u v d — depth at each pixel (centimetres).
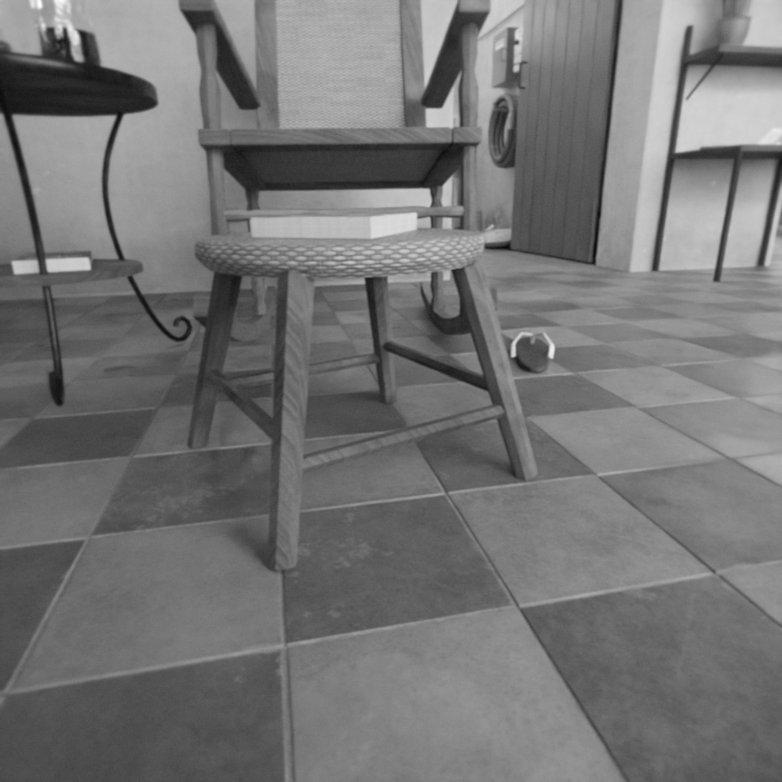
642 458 74.0
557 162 313.6
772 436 80.1
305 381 52.4
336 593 49.4
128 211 209.5
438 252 53.4
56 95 102.9
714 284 219.7
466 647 43.2
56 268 104.8
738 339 134.8
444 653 42.7
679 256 264.5
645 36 238.4
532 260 316.8
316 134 105.1
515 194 365.5
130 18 191.0
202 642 44.1
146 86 102.7
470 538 57.1
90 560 54.6
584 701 38.4
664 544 55.6
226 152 109.9
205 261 56.8
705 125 246.5
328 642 43.9
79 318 173.0
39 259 100.0
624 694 38.9
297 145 106.0
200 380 75.0
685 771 33.6
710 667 41.0
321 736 36.2
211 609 47.7
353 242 51.2
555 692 39.1
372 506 63.4
